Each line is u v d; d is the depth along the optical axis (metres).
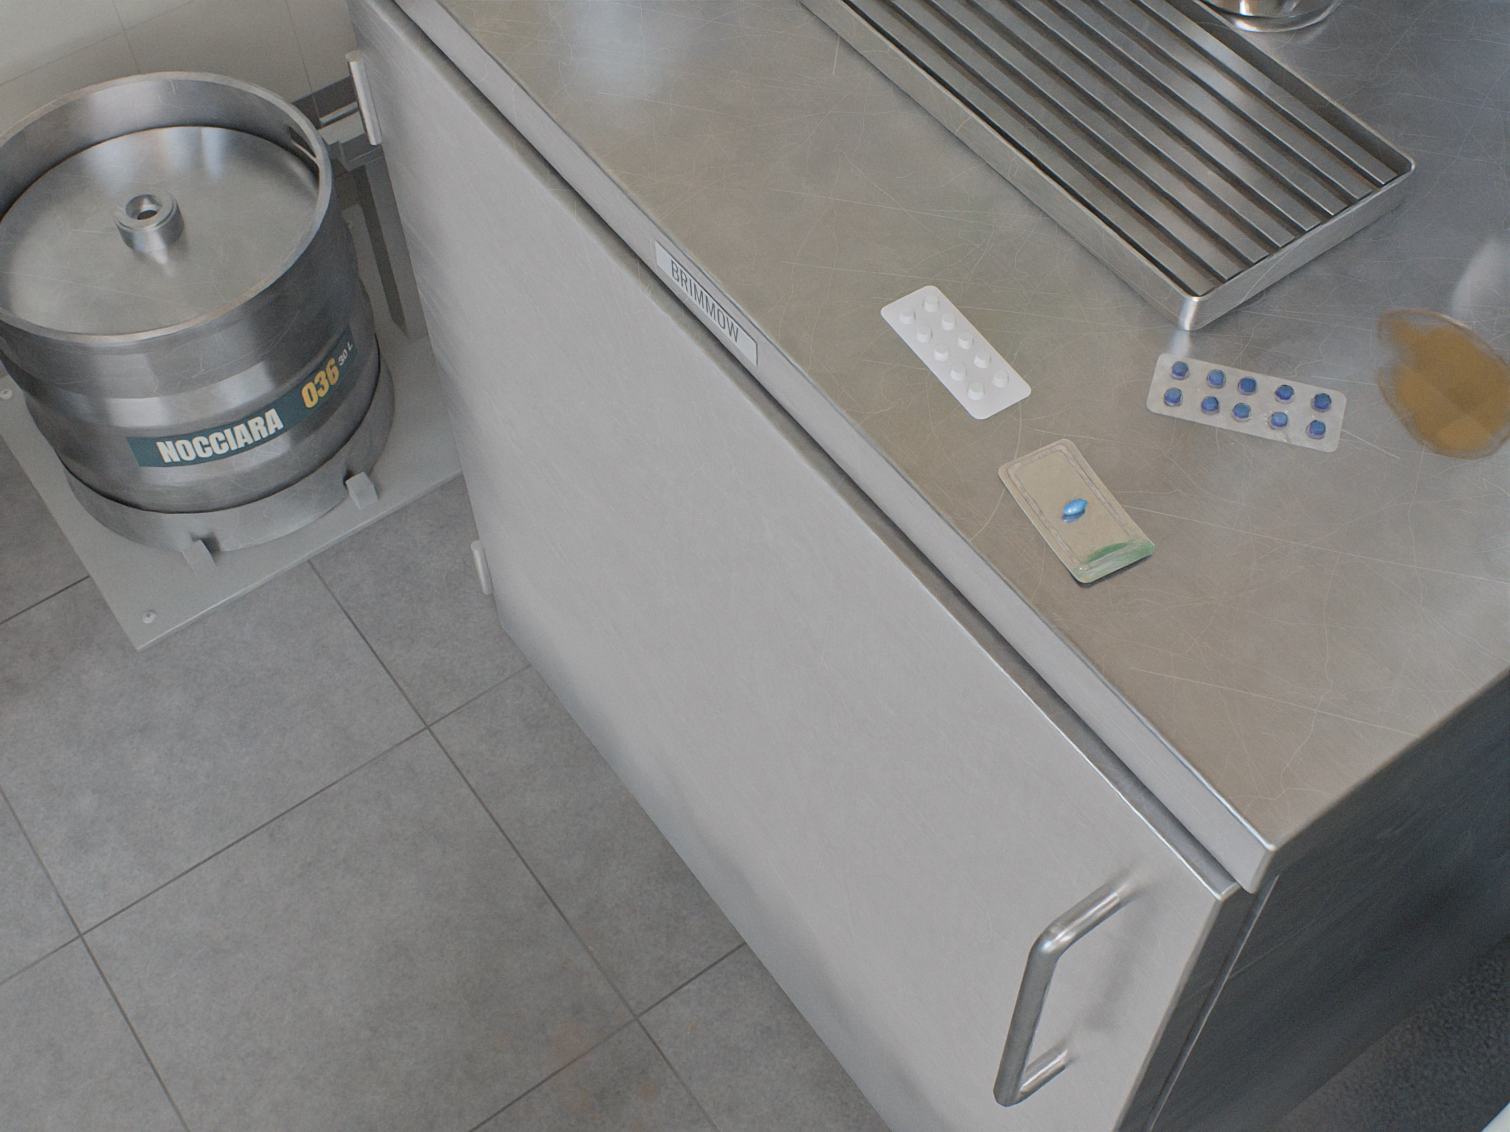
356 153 1.999
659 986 1.793
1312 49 1.128
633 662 1.579
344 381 2.027
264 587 2.070
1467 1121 1.701
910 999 1.394
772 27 1.151
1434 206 1.051
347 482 2.102
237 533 2.065
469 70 1.191
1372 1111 1.709
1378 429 0.960
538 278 1.258
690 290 1.064
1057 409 0.972
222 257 1.915
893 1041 1.497
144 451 1.937
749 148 1.090
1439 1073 1.727
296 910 1.847
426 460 2.156
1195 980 0.968
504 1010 1.783
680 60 1.136
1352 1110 1.709
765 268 1.035
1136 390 0.978
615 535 1.424
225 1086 1.746
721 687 1.392
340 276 1.962
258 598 2.062
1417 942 1.396
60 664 2.018
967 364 0.991
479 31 1.155
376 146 2.009
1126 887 0.954
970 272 1.029
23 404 2.218
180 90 2.017
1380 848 1.017
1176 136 1.082
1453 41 1.130
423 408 2.200
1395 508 0.931
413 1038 1.769
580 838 1.885
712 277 1.033
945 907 1.214
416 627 2.036
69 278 1.904
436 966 1.810
